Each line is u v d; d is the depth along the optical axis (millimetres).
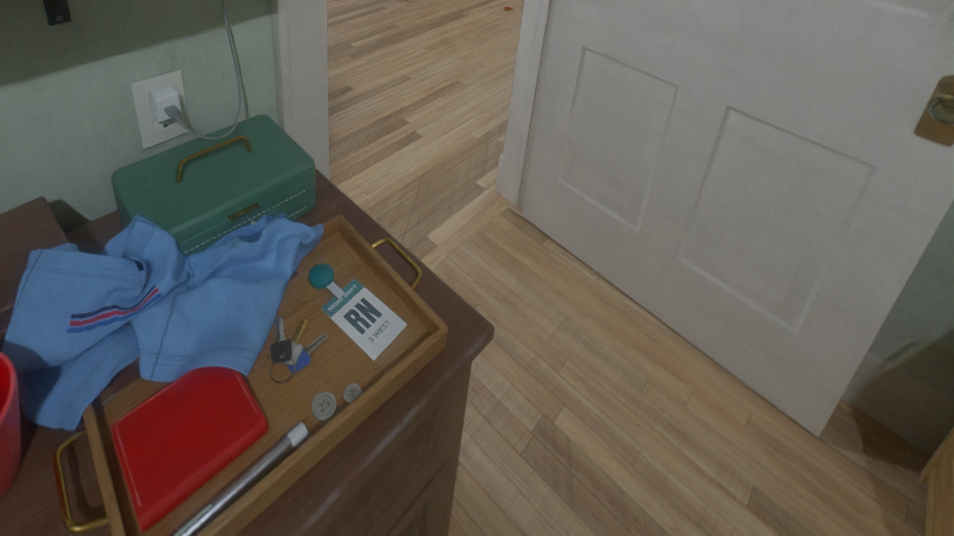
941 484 1064
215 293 573
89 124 692
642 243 1490
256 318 549
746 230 1255
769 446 1216
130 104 723
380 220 1828
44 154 663
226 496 418
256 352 525
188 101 785
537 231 1808
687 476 1154
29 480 437
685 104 1306
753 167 1213
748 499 1119
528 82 1734
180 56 754
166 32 728
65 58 646
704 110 1272
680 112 1321
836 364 1161
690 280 1397
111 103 704
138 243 568
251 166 695
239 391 487
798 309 1205
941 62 926
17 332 487
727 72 1212
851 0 1007
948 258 1114
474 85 2740
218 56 798
